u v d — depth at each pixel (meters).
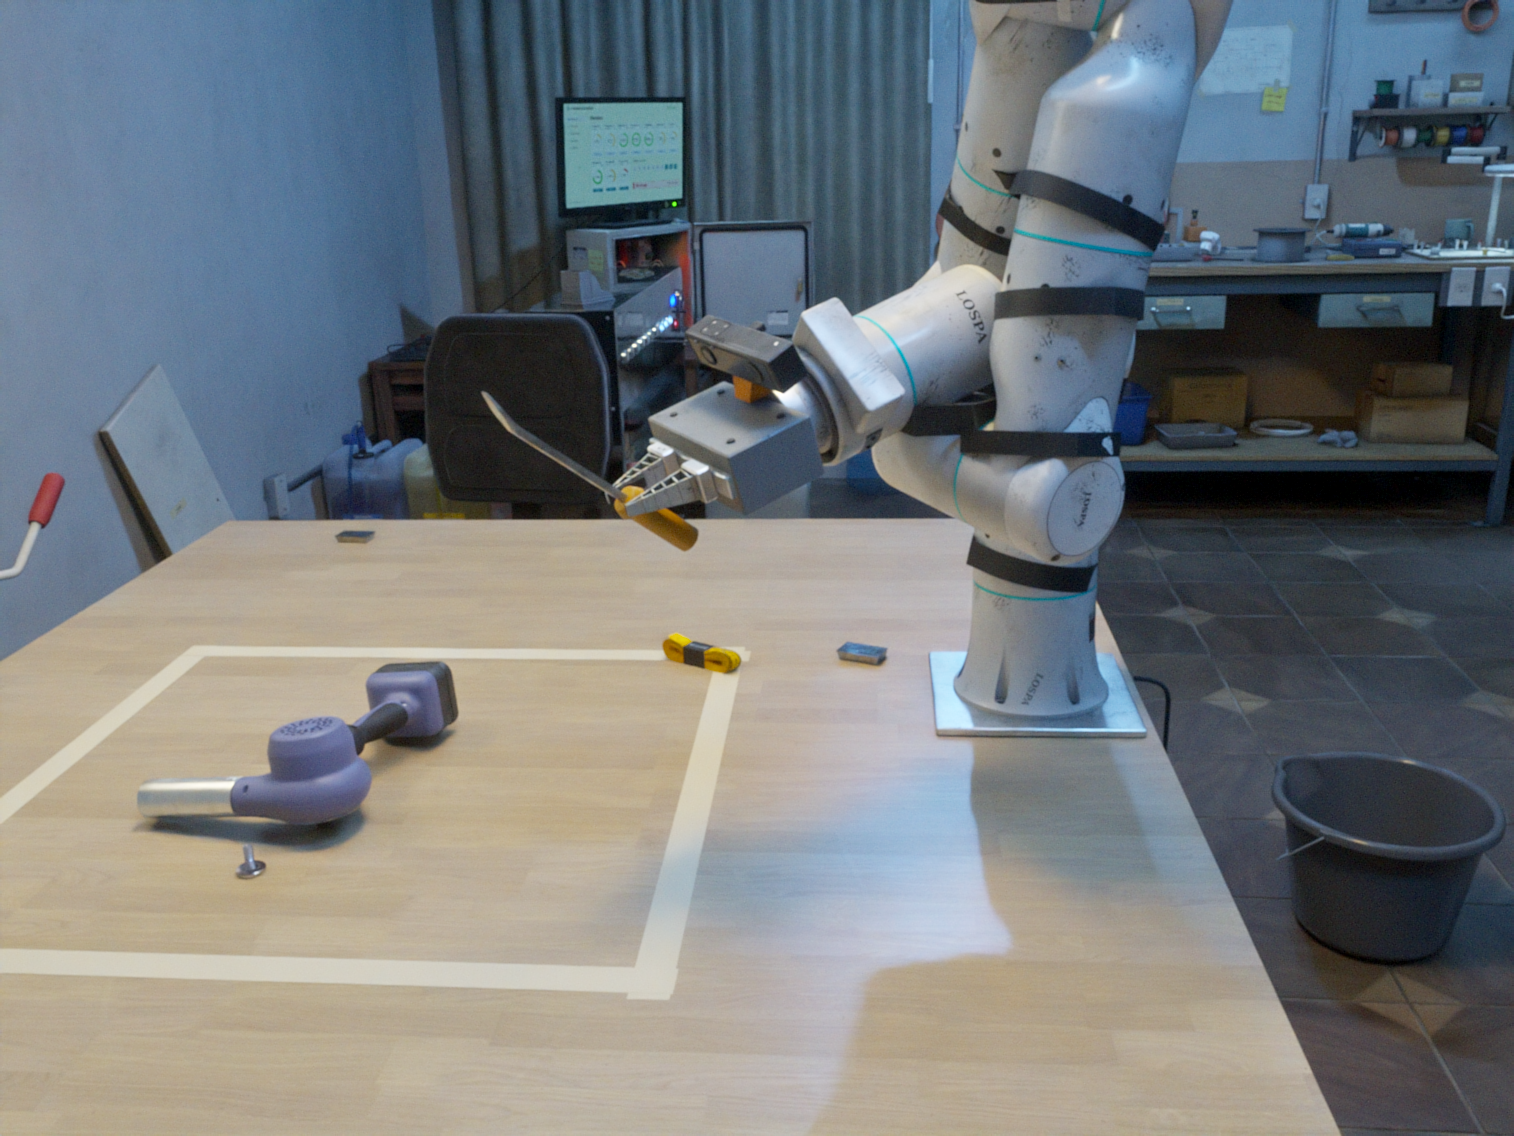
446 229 5.106
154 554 3.277
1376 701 3.158
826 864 1.115
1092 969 0.969
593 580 1.830
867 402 1.001
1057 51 1.012
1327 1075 1.941
